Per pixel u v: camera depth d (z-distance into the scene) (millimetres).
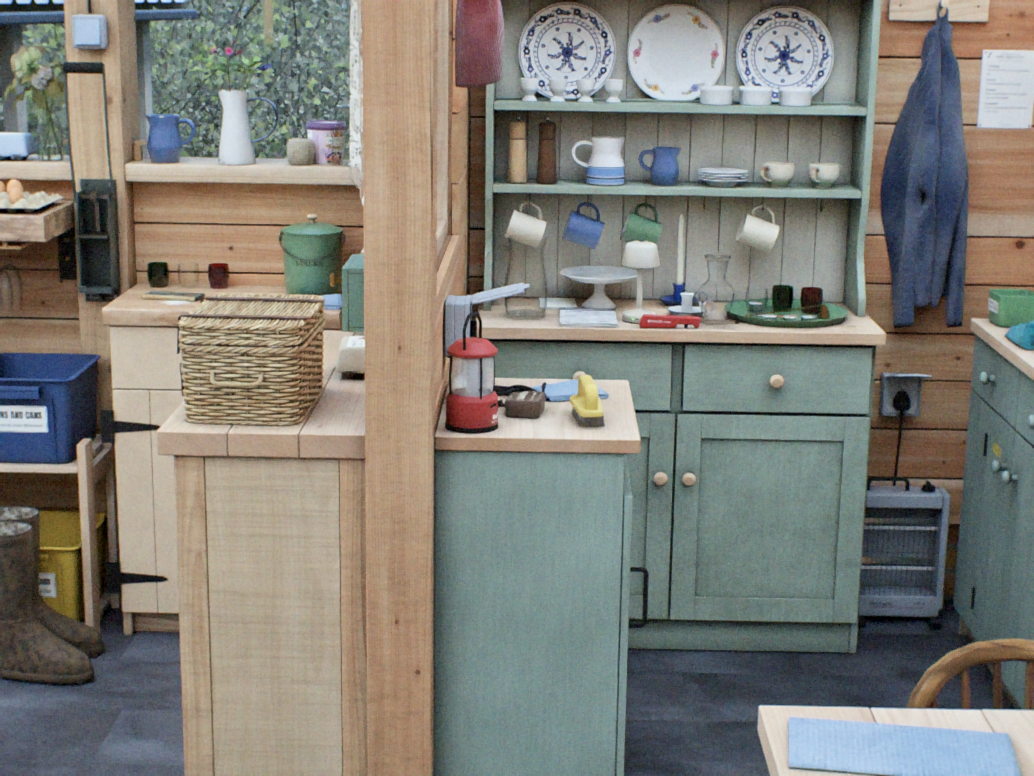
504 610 3368
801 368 4378
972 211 4704
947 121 4526
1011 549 4159
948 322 4638
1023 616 4046
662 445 4432
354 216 4735
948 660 2496
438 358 3475
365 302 3143
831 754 2257
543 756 3441
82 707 4175
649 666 4480
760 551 4505
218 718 3436
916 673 4460
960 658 2496
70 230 4749
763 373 4383
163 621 4663
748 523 4487
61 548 4516
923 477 4907
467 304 3595
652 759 3939
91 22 4495
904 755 2261
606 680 3400
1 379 4409
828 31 4580
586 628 3374
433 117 3077
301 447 3286
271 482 3316
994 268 4742
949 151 4525
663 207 4699
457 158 4154
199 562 3355
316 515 3331
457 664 3397
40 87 4574
